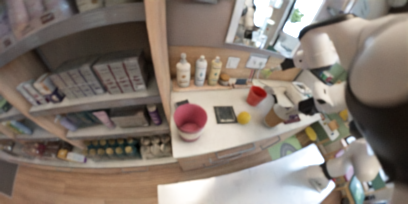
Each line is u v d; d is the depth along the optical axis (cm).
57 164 43.3
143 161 68.5
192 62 58.6
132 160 66.5
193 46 50.9
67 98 26.9
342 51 11.1
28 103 16.6
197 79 58.2
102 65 23.5
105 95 31.9
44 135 32.3
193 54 54.7
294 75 88.9
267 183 46.6
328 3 32.1
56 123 33.0
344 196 85.3
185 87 59.5
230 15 40.1
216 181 45.1
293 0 33.5
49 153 36.4
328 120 135.4
